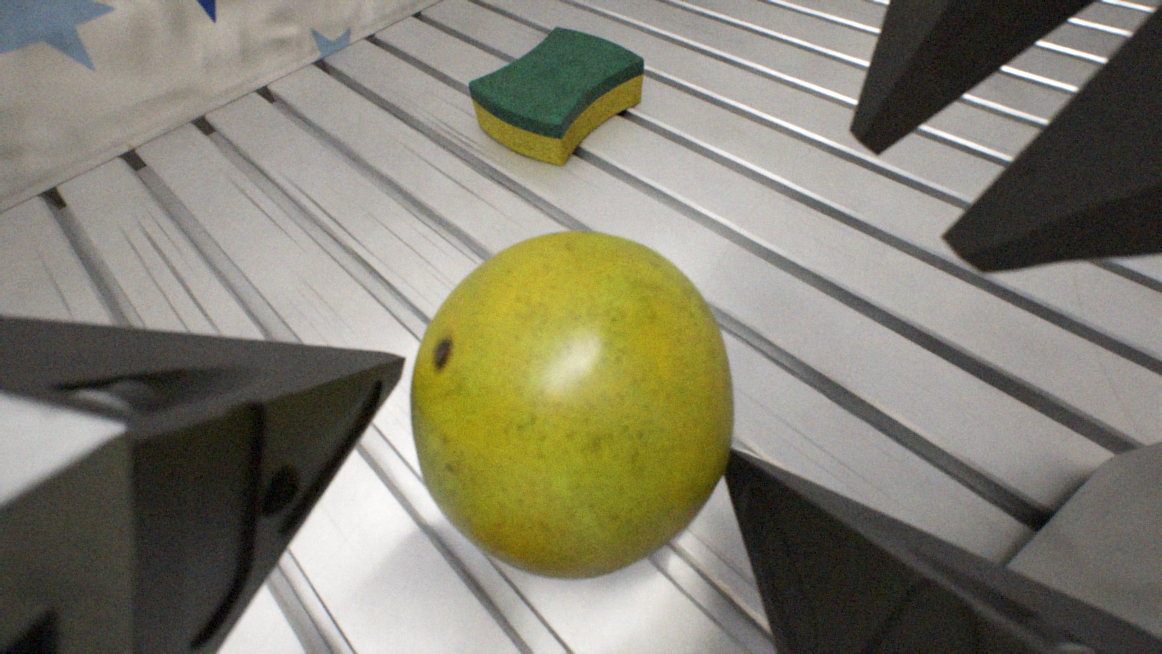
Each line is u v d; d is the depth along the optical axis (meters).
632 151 0.263
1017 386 0.179
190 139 0.292
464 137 0.278
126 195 0.264
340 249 0.249
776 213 0.231
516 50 0.332
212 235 0.243
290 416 0.050
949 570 0.057
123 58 0.264
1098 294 0.195
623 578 0.147
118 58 0.263
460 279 0.218
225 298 0.219
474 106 0.273
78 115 0.263
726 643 0.136
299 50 0.327
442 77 0.327
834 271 0.209
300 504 0.063
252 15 0.297
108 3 0.248
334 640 0.152
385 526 0.159
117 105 0.273
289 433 0.051
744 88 0.291
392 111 0.313
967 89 0.067
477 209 0.243
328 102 0.307
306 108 0.304
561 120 0.238
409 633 0.142
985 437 0.165
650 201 0.240
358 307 0.212
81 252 0.251
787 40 0.324
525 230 0.233
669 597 0.143
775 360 0.199
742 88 0.292
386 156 0.272
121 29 0.257
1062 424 0.176
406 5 0.364
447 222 0.241
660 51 0.321
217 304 0.217
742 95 0.287
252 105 0.310
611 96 0.269
